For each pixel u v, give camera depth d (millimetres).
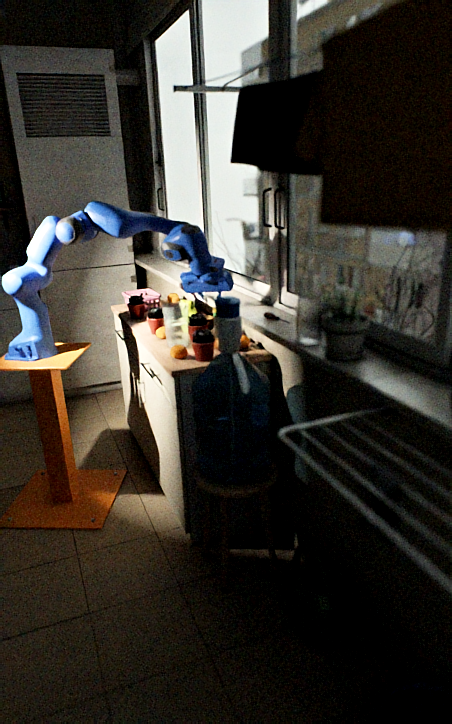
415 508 1344
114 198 3341
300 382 1815
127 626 1783
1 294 3351
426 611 1374
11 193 3524
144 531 2262
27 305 2118
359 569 1657
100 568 2056
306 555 2010
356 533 1637
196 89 1682
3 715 1501
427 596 1359
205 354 1912
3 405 3634
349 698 1507
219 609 1837
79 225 1916
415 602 1412
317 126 1014
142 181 3765
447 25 671
